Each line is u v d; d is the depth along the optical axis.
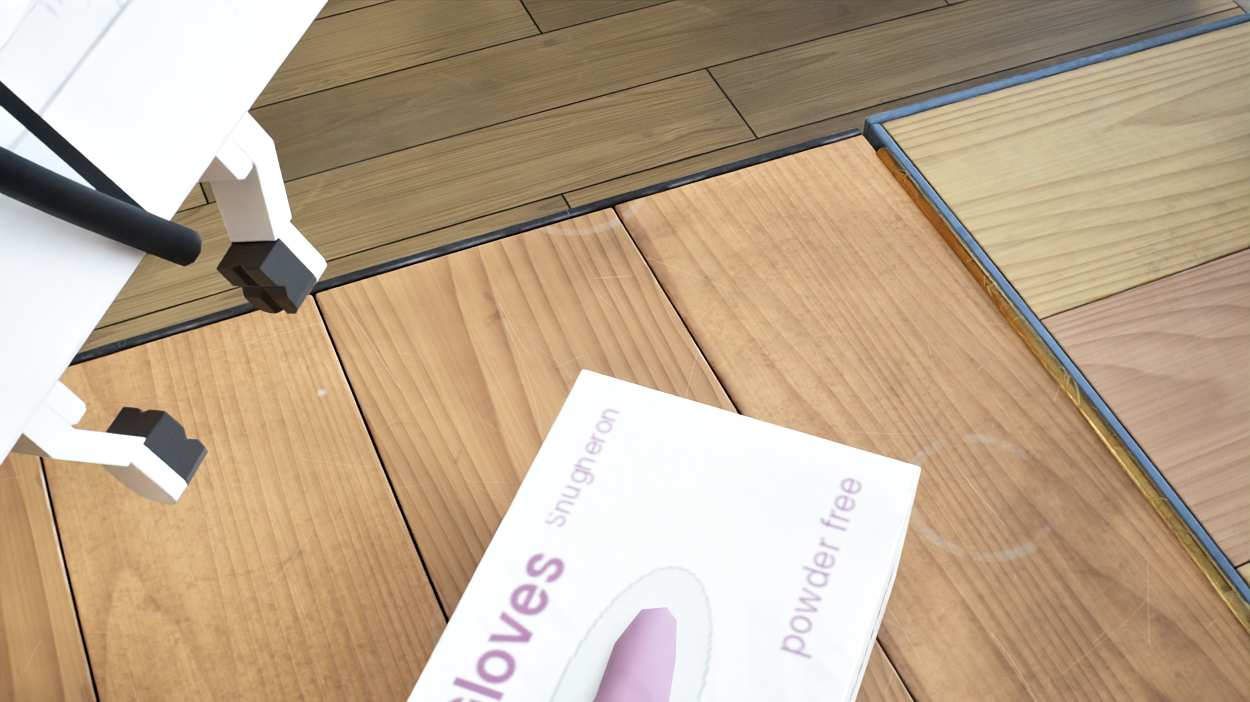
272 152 0.378
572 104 2.411
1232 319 0.690
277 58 0.369
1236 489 0.628
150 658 0.575
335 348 0.680
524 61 2.480
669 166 2.318
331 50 2.499
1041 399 0.659
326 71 2.464
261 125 2.378
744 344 0.679
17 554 0.604
